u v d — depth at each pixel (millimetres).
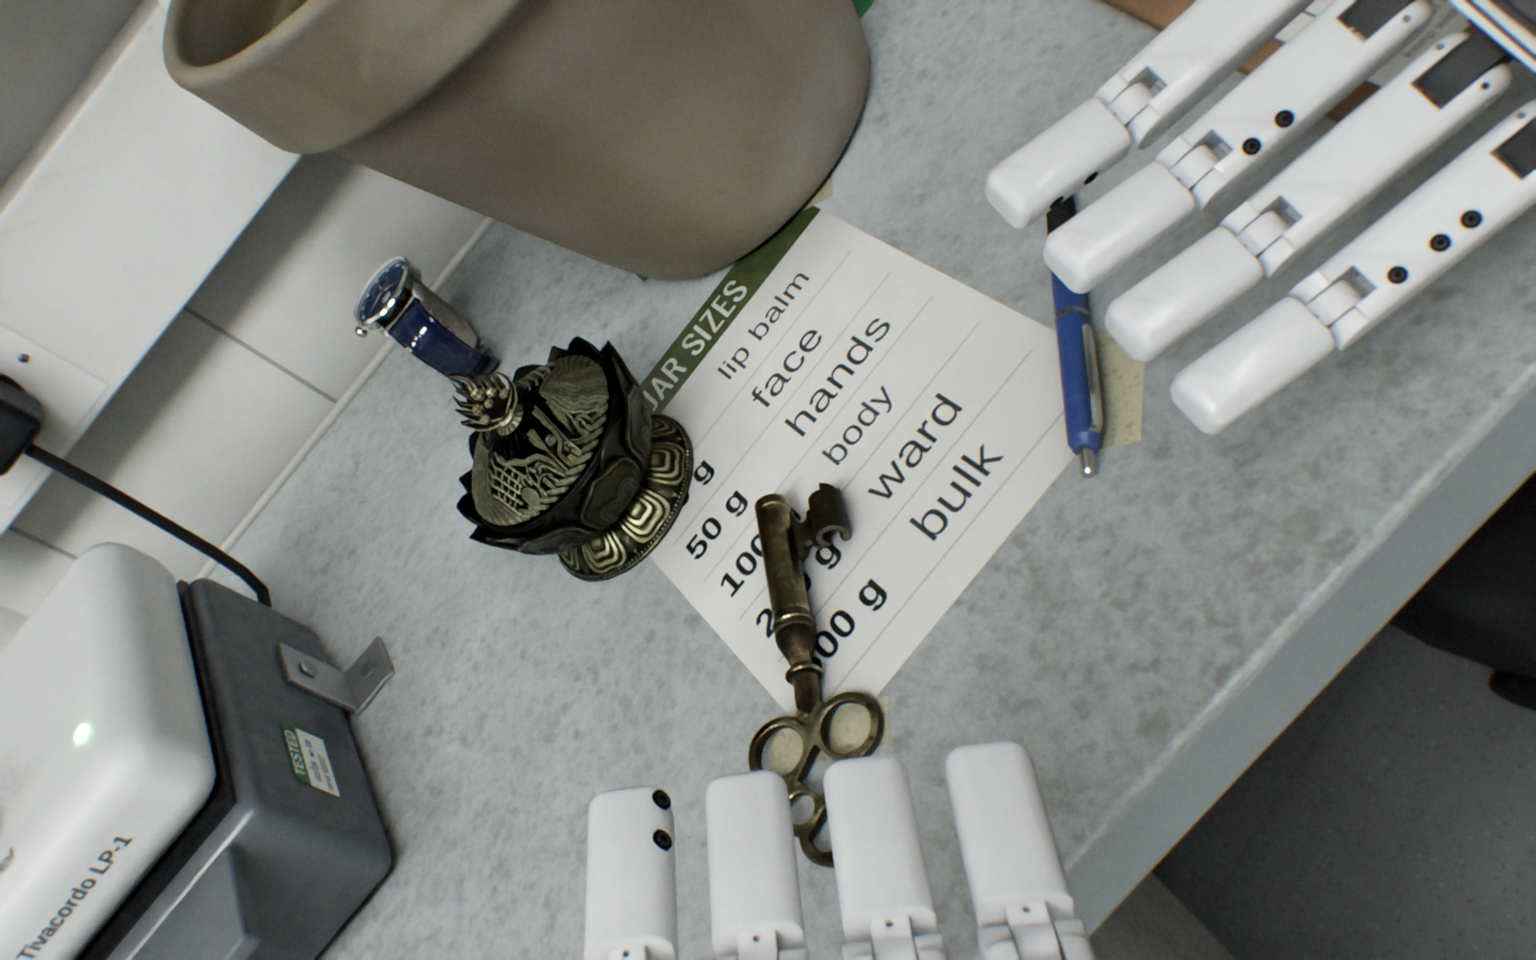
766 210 565
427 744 579
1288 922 1191
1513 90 387
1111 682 381
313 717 592
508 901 501
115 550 597
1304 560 361
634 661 516
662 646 510
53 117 665
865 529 468
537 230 569
